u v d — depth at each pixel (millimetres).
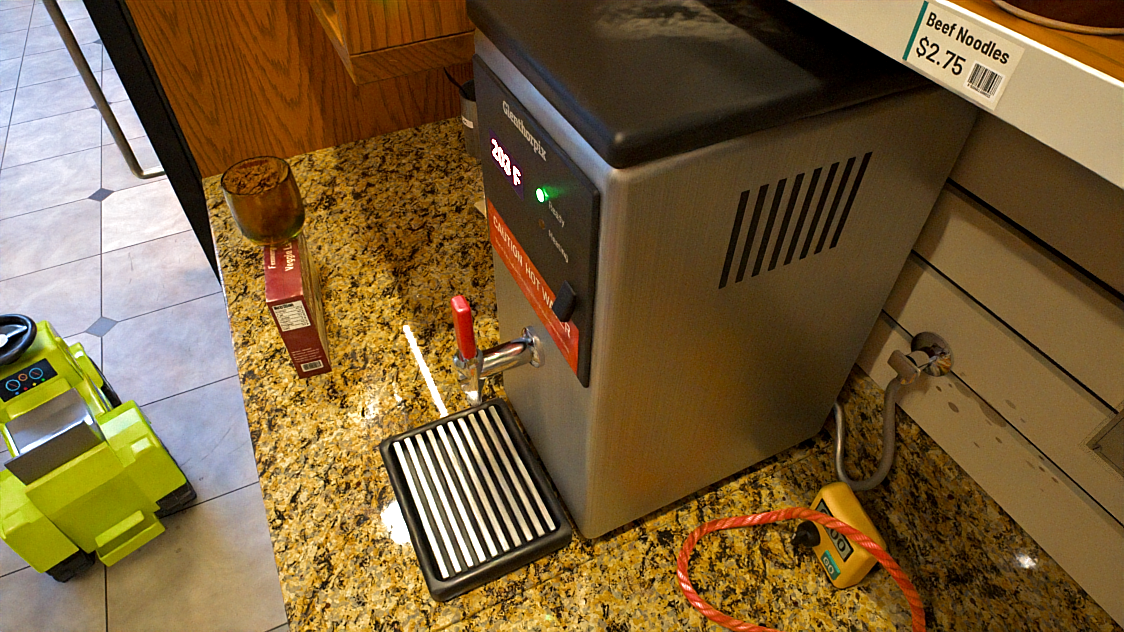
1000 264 515
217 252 988
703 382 537
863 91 382
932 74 298
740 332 509
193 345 2078
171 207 2570
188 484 1629
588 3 443
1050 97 255
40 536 1389
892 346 647
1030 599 572
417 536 653
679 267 420
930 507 650
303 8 1017
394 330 878
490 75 460
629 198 360
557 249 445
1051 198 463
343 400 800
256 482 1747
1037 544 565
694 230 402
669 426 562
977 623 617
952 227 544
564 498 673
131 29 960
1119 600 508
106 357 2044
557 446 631
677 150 349
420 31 510
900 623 619
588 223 383
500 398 773
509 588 644
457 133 1213
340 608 631
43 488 1373
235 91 1054
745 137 373
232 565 1591
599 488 584
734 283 460
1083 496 515
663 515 696
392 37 504
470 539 651
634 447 560
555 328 503
